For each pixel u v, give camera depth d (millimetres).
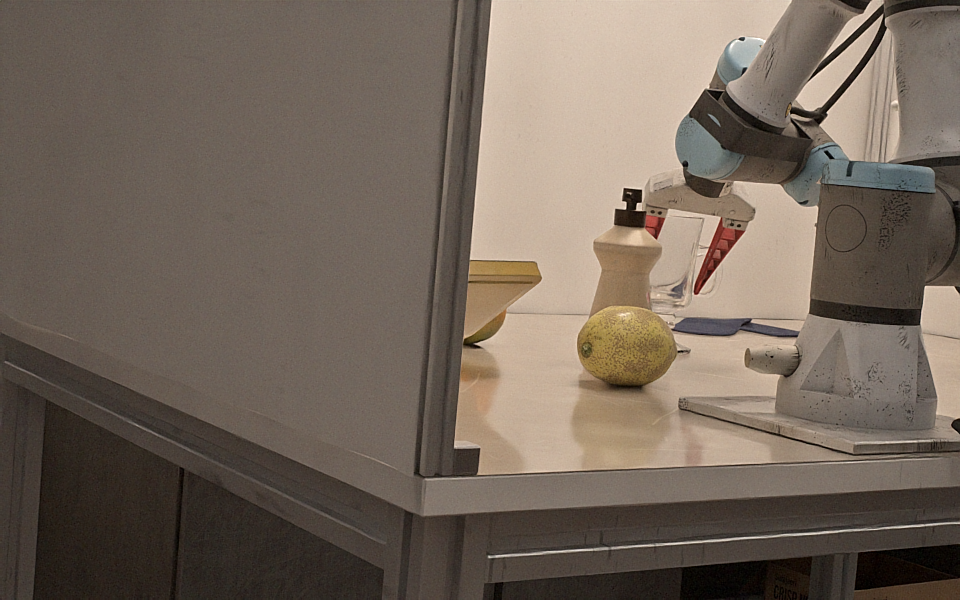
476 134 1008
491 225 2110
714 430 1299
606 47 2179
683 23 2244
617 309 1497
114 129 1431
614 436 1228
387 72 1059
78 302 1500
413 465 1010
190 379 1291
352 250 1087
